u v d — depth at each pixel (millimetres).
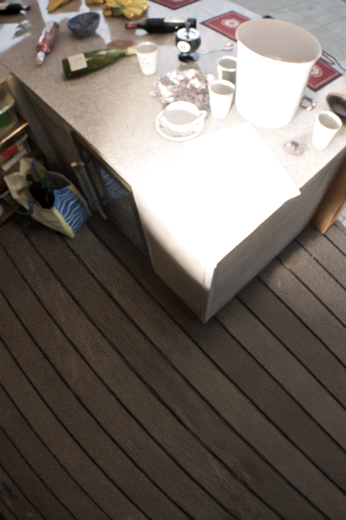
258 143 1082
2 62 1319
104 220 2054
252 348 1788
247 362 1765
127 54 1235
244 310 1856
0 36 1419
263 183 1030
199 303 1598
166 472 1586
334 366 1736
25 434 1653
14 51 1344
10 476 1567
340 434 1608
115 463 1606
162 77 1203
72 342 1823
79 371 1770
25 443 1638
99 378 1767
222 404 1698
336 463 1555
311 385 1709
